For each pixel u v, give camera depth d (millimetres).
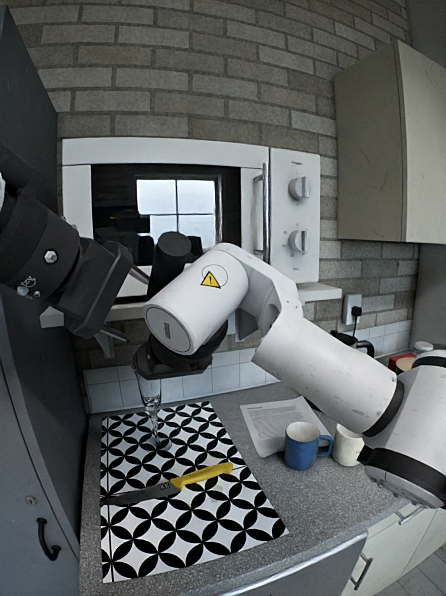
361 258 1104
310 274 575
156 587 362
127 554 417
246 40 769
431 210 774
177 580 378
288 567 427
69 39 603
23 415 382
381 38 925
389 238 811
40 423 431
